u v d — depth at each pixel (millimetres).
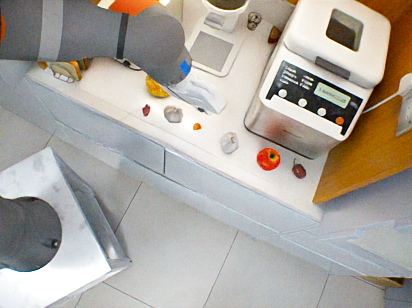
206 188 1203
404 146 576
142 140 1025
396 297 1663
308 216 954
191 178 1170
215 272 1702
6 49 459
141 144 1070
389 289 1760
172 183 1384
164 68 659
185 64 681
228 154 954
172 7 902
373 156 688
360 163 739
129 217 1731
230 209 1352
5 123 1789
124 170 1621
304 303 1709
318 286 1749
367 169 689
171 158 1058
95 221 1556
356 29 795
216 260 1724
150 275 1651
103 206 1729
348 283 1776
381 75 721
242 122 993
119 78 982
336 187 814
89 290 1580
